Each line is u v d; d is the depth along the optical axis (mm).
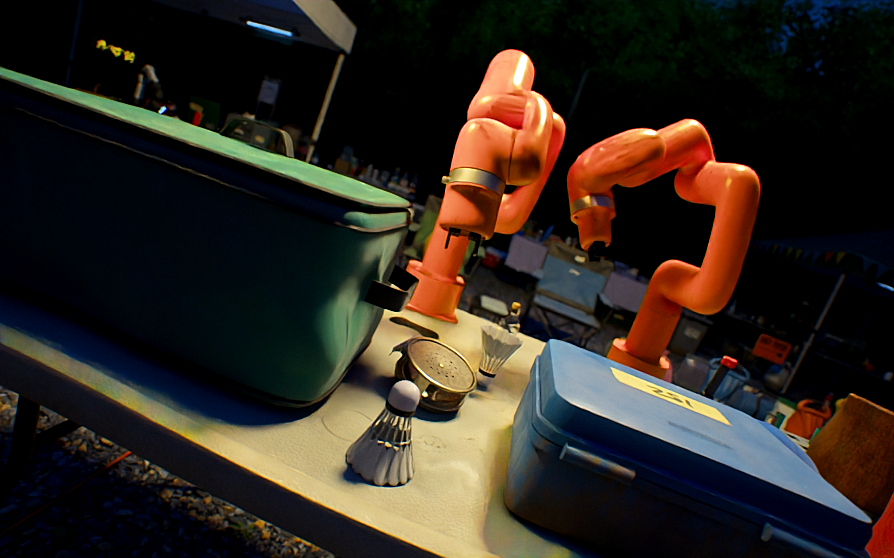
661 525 356
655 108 13385
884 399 8027
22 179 395
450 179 589
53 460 1085
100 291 408
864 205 11255
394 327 786
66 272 406
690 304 787
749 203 710
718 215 729
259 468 341
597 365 496
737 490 340
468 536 349
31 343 375
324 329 406
